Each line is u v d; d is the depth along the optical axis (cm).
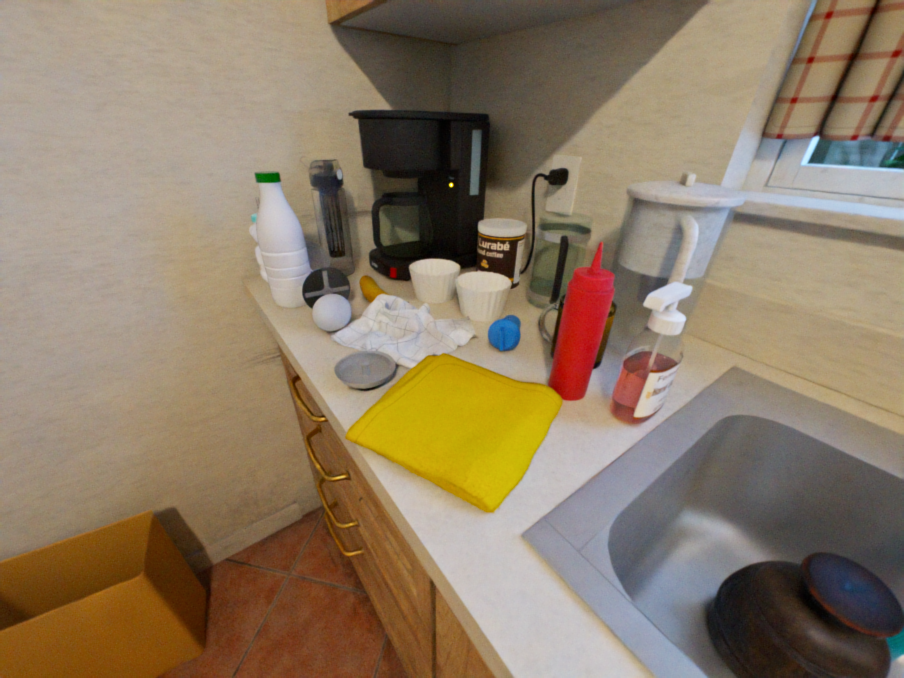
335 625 104.2
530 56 76.4
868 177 51.6
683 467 43.9
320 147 85.4
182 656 94.8
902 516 39.0
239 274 86.8
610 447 42.1
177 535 106.9
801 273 52.6
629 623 26.6
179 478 99.8
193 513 106.9
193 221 77.3
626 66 62.6
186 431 95.4
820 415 46.7
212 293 85.2
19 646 71.7
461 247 89.7
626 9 60.2
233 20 67.9
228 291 87.0
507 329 57.6
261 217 63.9
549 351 60.1
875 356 47.7
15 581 82.9
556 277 64.2
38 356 71.9
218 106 71.8
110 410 83.2
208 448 101.0
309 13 73.9
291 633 102.4
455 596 29.2
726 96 53.4
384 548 64.6
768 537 49.8
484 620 27.1
